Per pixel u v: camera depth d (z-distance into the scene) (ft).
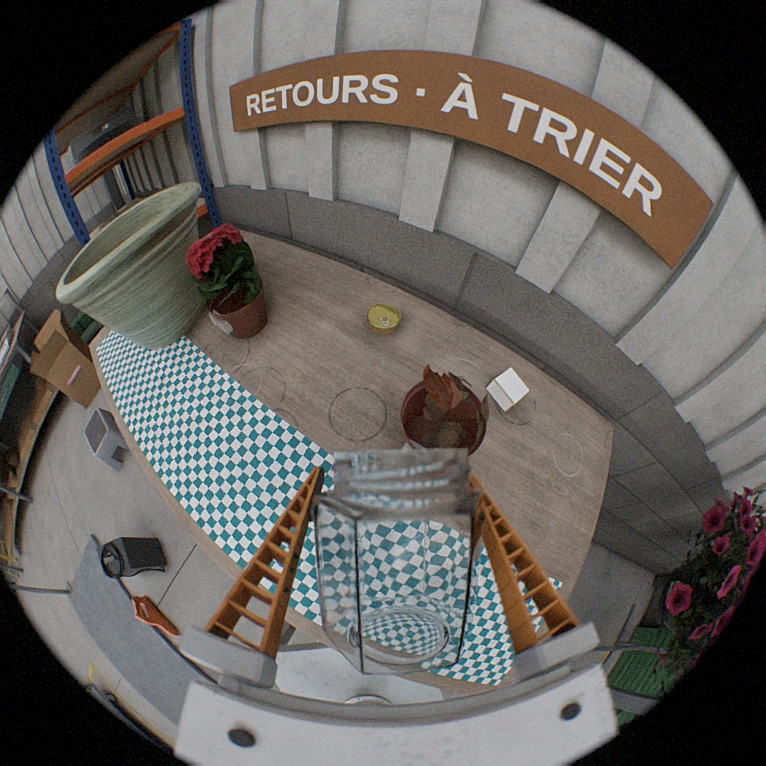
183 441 1.212
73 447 3.123
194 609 2.415
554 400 1.531
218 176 1.760
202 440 1.232
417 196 1.251
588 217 0.770
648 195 0.422
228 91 0.822
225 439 1.252
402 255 1.687
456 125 0.745
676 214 0.355
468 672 0.725
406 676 0.730
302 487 0.376
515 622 0.184
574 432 1.430
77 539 2.139
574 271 1.095
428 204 1.262
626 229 0.690
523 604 0.188
